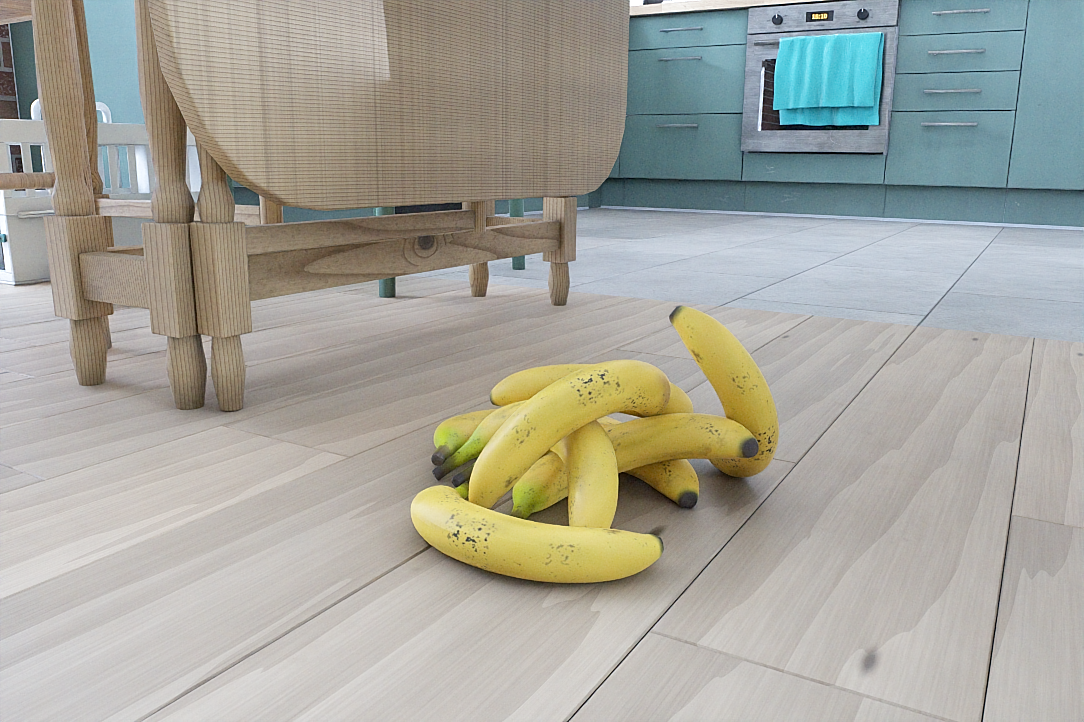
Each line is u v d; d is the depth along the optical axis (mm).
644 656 397
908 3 3271
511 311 1300
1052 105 3095
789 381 903
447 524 475
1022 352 1057
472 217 1053
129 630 413
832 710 359
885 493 598
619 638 412
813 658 397
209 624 420
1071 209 3182
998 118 3192
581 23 1149
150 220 1722
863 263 1988
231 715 351
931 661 395
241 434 709
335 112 783
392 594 452
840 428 744
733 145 3728
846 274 1785
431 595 451
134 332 1115
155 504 564
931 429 744
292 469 631
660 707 360
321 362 963
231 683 372
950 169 3310
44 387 845
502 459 513
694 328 532
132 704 357
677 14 3742
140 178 1999
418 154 892
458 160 953
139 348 1022
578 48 1151
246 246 752
